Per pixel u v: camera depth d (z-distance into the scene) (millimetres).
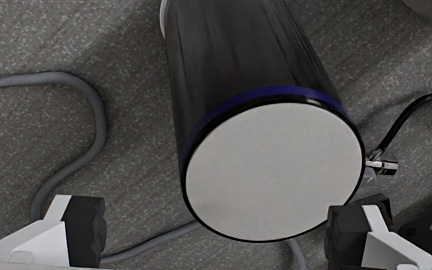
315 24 351
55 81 345
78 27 333
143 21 337
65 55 343
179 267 465
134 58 350
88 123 373
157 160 398
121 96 365
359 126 402
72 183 401
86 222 160
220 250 459
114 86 360
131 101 368
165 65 356
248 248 462
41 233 153
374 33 360
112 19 333
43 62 343
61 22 330
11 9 321
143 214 426
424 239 424
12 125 367
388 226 468
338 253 164
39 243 152
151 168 401
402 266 143
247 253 465
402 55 372
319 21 350
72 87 356
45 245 155
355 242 162
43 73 344
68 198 172
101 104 360
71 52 342
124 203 417
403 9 352
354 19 352
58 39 336
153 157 396
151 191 414
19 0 318
